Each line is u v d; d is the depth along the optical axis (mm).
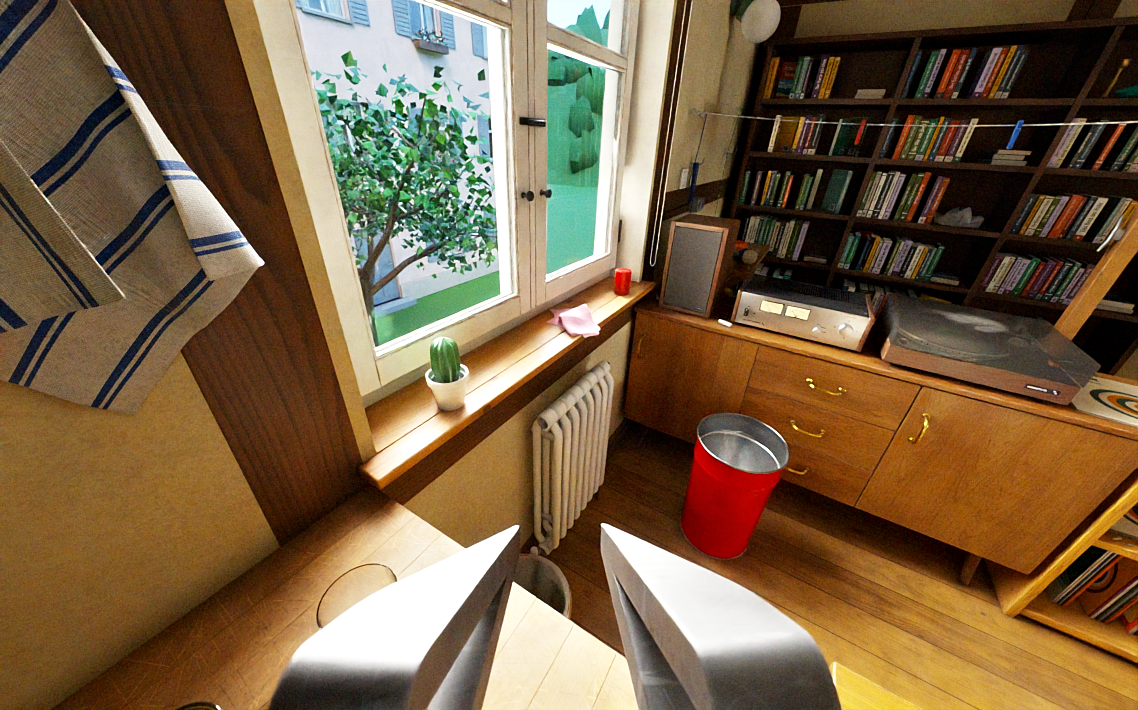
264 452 531
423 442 726
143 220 344
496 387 894
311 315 534
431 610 71
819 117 2121
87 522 402
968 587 1429
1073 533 1187
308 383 556
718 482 1325
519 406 1073
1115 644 1228
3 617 371
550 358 1028
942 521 1335
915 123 1942
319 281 532
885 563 1499
